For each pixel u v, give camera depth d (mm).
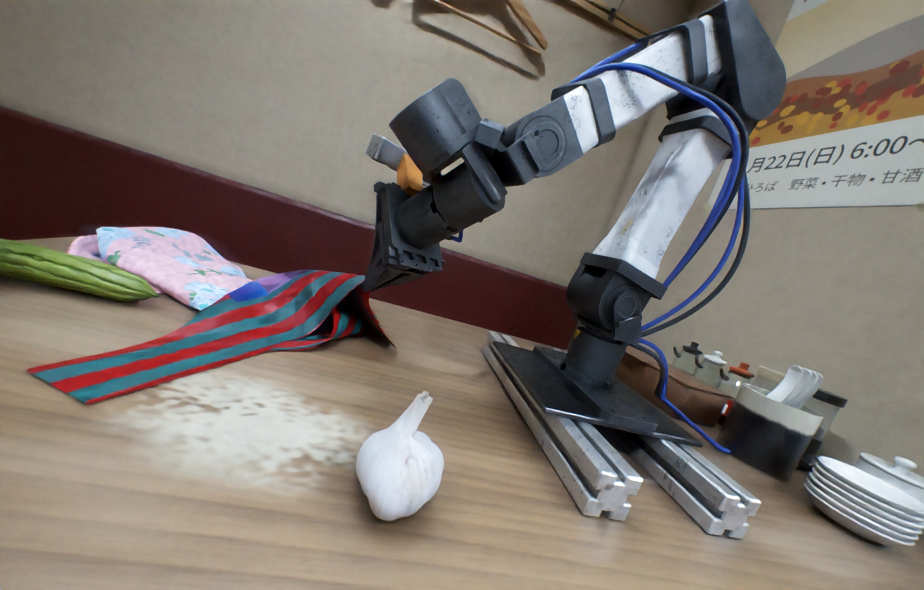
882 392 542
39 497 162
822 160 705
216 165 1048
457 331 692
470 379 470
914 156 578
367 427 294
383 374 401
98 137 927
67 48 922
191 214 995
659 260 403
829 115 715
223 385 287
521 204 1256
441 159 309
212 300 409
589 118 331
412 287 1167
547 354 502
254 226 1033
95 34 927
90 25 921
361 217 1161
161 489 184
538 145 316
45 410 209
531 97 1178
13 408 203
